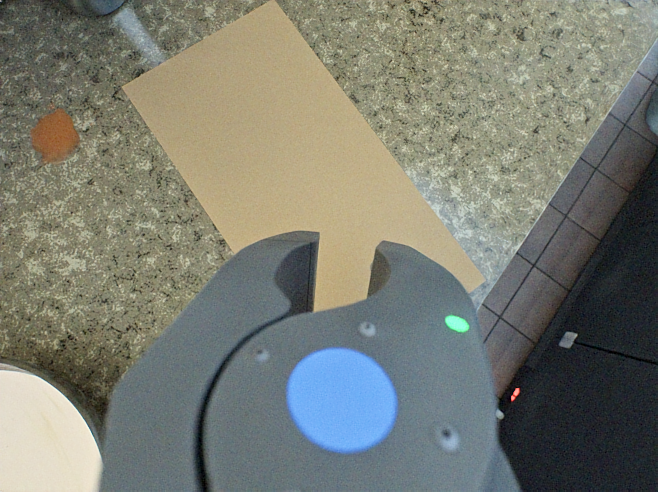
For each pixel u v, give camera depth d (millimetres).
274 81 225
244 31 230
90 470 169
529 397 994
